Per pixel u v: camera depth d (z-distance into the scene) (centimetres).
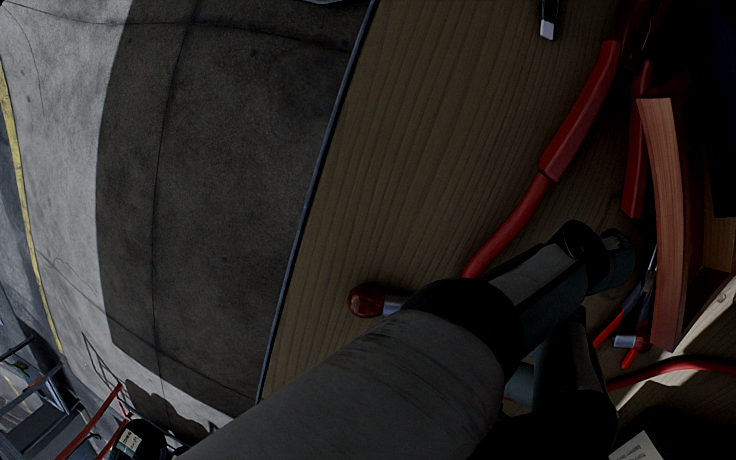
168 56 109.7
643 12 12.7
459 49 18.3
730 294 19.4
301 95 108.9
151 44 108.3
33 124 135.3
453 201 21.8
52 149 138.7
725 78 9.8
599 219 20.3
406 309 5.8
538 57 17.4
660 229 14.3
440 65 18.9
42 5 106.1
